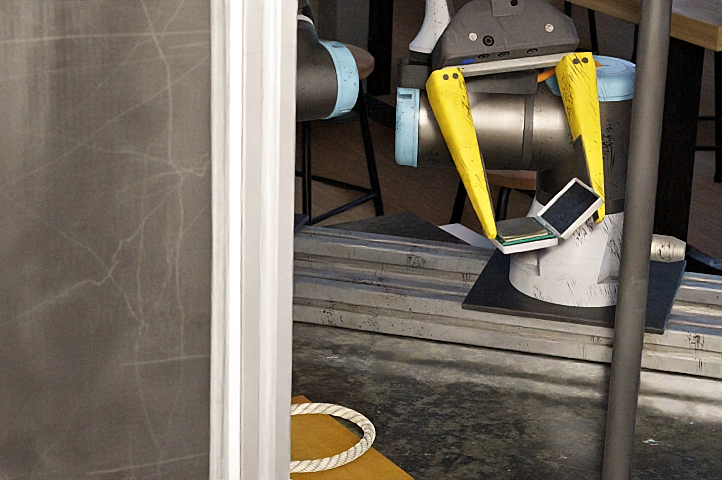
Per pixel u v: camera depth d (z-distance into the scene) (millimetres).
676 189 2987
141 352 732
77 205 702
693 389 1600
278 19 869
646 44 1042
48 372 720
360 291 1689
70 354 722
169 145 708
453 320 1681
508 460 1463
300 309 1712
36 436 726
